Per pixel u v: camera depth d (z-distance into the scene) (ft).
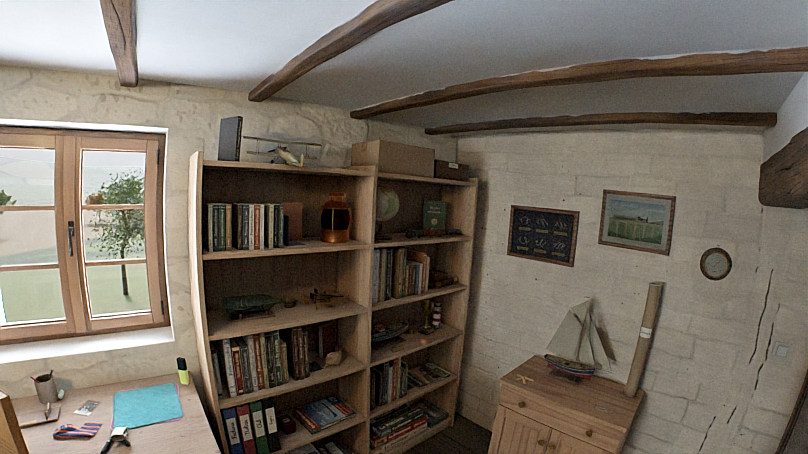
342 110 5.763
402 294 6.074
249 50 3.007
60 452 2.114
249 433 4.077
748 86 2.364
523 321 6.799
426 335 6.934
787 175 2.228
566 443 4.582
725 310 3.961
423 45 2.966
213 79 3.827
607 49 2.481
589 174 5.703
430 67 3.556
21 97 2.457
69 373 3.083
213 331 3.818
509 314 7.056
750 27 1.533
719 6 1.455
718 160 4.013
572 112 4.714
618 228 5.289
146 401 3.297
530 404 5.122
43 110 2.659
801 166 1.854
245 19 2.340
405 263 6.041
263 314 4.558
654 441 4.602
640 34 2.089
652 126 4.631
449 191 7.453
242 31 2.558
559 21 2.191
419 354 7.824
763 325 3.497
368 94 4.786
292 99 5.069
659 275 4.798
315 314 4.891
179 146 3.987
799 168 1.898
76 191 3.423
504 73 3.519
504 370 7.102
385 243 5.482
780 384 3.231
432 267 7.755
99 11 1.785
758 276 3.591
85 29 1.989
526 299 6.752
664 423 4.520
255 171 4.782
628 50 2.402
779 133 2.644
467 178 7.078
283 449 4.473
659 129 4.703
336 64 3.542
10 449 1.699
